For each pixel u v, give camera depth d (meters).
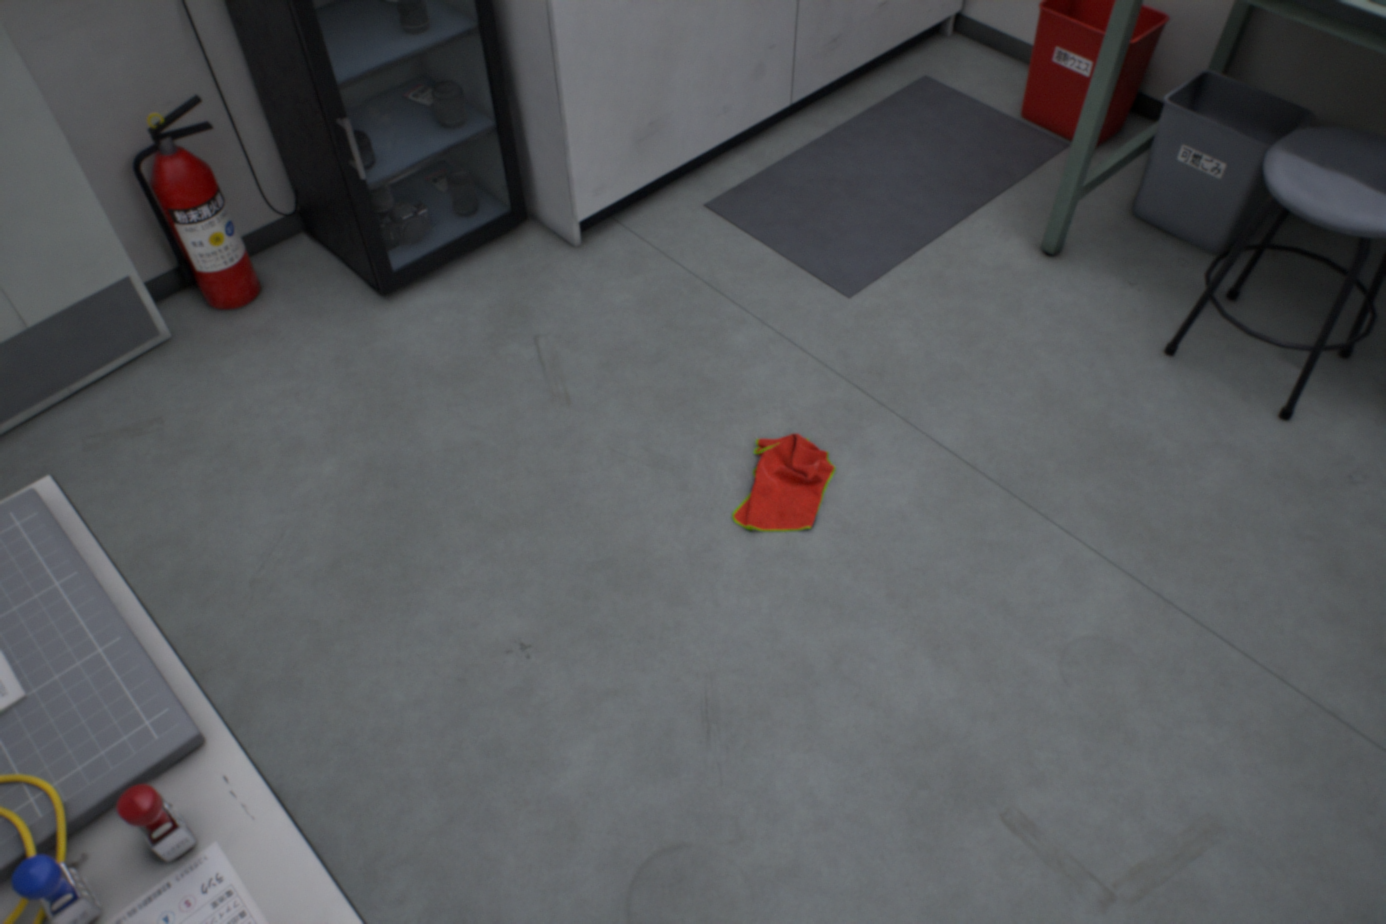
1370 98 2.502
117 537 2.050
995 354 2.349
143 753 0.909
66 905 0.809
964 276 2.521
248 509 2.091
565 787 1.715
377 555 2.016
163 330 2.378
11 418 2.215
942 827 1.667
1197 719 1.781
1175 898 1.594
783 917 1.582
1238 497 2.083
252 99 2.378
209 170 2.263
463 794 1.710
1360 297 2.456
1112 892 1.601
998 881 1.613
